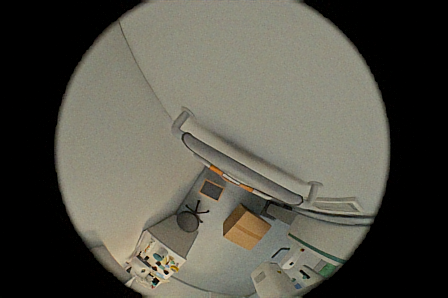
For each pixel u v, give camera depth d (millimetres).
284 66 71
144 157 433
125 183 341
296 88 84
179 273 834
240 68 105
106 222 176
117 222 271
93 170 145
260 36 52
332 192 186
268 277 199
